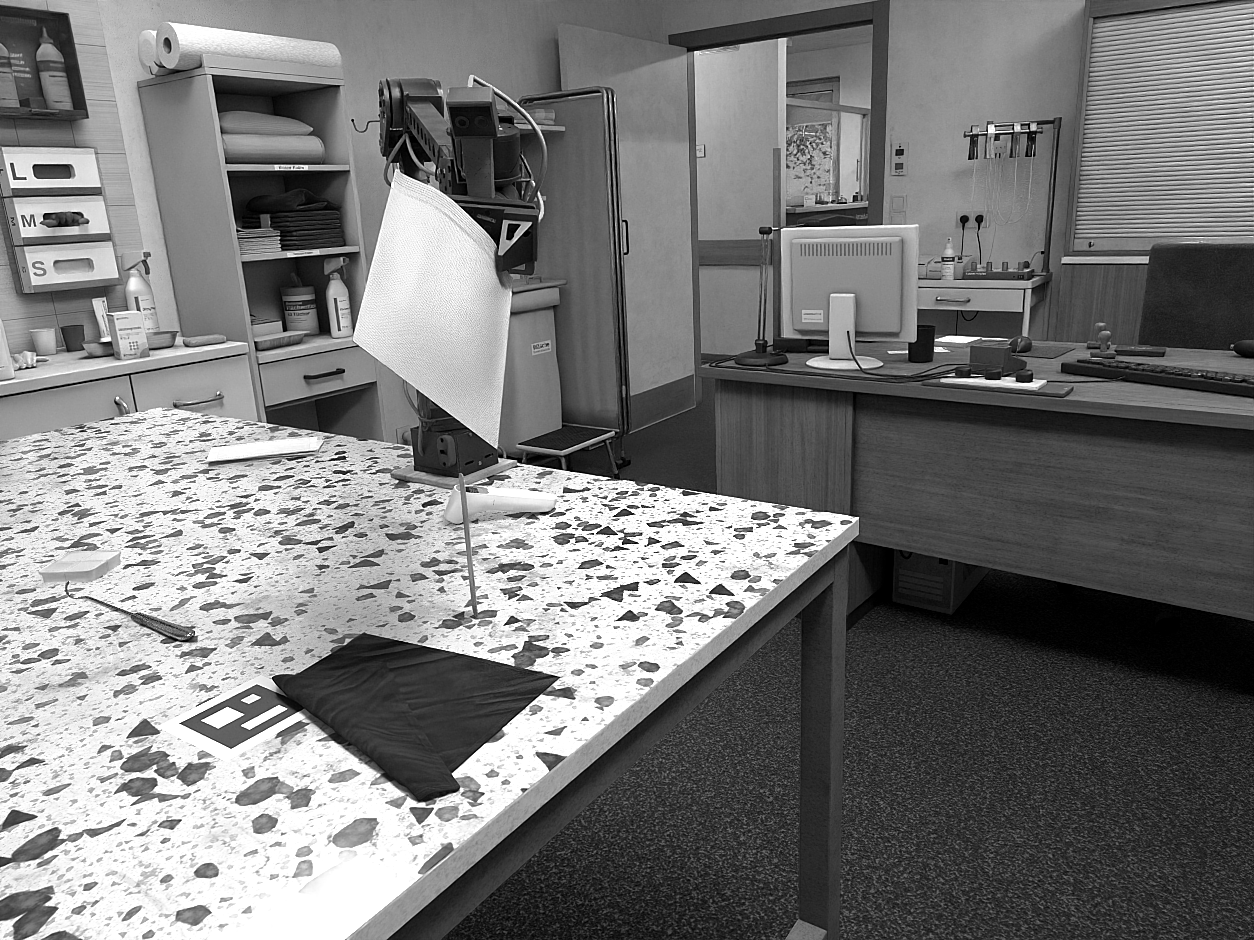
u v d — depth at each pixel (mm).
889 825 1815
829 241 2466
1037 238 4185
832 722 1189
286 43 2812
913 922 1573
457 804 633
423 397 1350
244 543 1158
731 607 915
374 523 1210
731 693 2322
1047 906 1594
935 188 4385
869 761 2020
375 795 647
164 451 1638
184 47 2553
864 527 2499
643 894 1665
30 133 2579
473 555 1083
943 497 2339
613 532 1137
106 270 2717
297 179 3183
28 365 2375
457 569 1043
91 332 2777
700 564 1025
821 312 2544
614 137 3916
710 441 4709
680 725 2191
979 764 1992
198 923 537
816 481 2538
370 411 3274
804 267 2523
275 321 3108
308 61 2871
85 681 827
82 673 842
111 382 2380
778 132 6220
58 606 992
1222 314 2692
